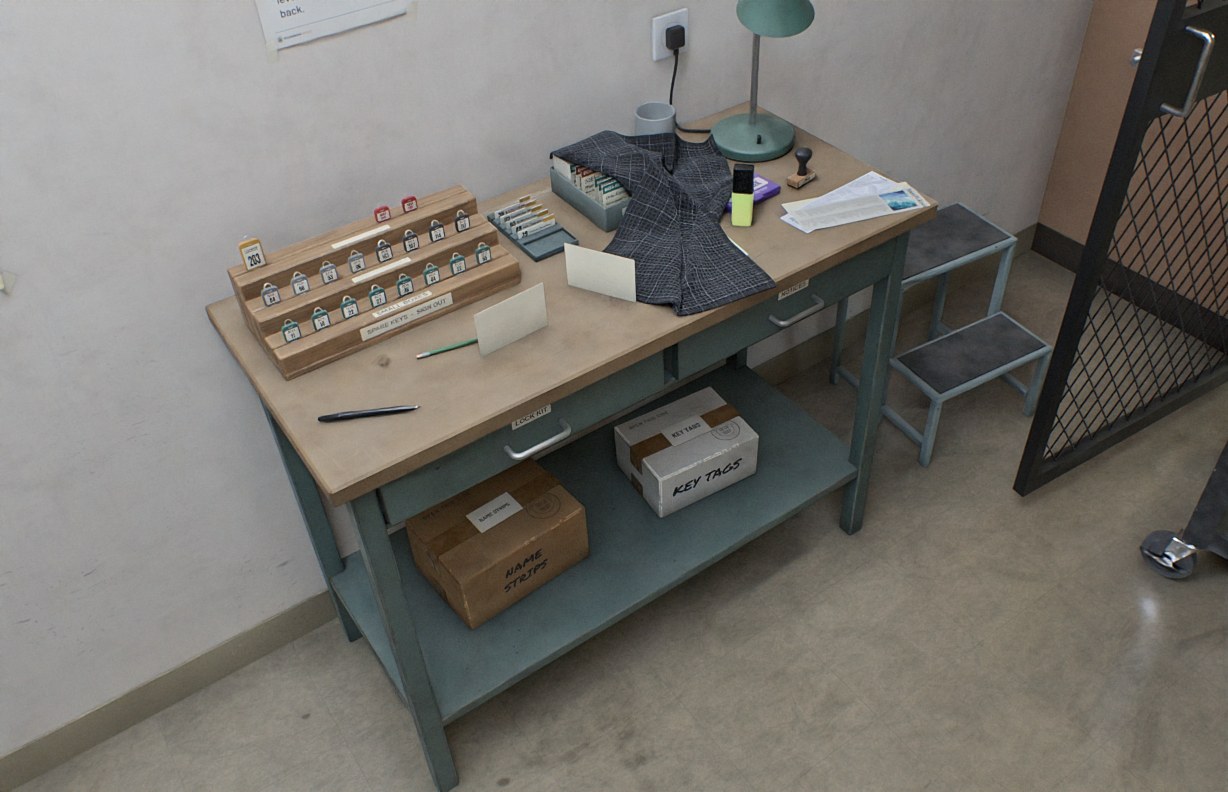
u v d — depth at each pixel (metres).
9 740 2.019
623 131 2.112
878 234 1.845
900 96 2.570
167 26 1.509
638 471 2.262
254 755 2.119
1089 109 2.983
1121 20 2.796
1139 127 1.847
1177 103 1.869
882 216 1.875
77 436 1.766
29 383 1.669
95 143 1.536
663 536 2.217
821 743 2.090
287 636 2.308
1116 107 2.911
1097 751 2.054
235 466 1.989
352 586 2.149
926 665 2.215
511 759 2.090
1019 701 2.143
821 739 2.096
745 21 1.773
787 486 2.312
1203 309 2.935
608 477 2.354
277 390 1.577
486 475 1.615
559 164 1.927
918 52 2.522
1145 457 2.647
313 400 1.557
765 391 2.552
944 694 2.162
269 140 1.688
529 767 2.075
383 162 1.831
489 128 1.922
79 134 1.516
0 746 2.014
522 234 1.844
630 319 1.675
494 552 2.007
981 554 2.433
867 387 2.194
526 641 2.030
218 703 2.213
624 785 2.039
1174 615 2.286
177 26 1.517
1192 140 2.767
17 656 1.928
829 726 2.117
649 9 1.991
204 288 1.759
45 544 1.839
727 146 2.043
